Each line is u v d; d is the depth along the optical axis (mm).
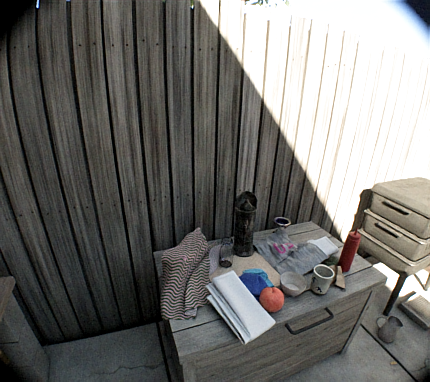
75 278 1099
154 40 828
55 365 1065
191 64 922
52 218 949
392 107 1406
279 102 1110
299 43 1023
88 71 792
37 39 696
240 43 939
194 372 737
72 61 769
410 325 1331
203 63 923
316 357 1082
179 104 955
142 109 915
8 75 698
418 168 1800
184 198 1138
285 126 1177
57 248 1008
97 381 1026
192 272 910
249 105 1063
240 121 1086
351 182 1539
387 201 1315
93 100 838
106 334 1267
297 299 855
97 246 1075
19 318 884
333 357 1181
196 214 1201
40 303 1078
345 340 1135
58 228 975
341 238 1754
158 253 1072
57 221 962
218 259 1006
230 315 743
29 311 1091
